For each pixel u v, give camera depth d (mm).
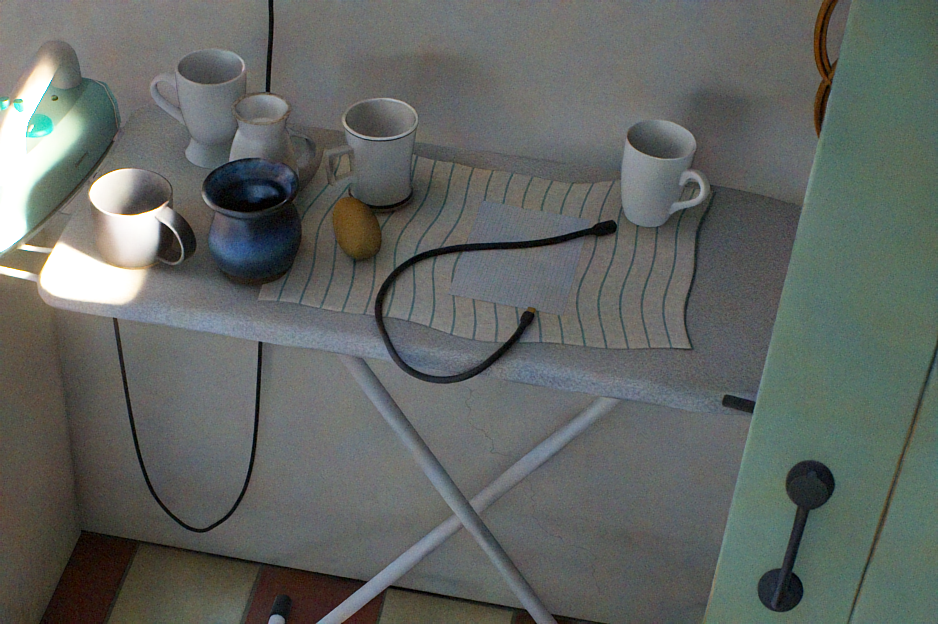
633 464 2454
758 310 1850
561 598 2670
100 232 1843
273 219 1797
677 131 1927
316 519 2665
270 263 1816
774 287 1881
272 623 2634
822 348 1413
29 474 2489
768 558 1582
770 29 1973
